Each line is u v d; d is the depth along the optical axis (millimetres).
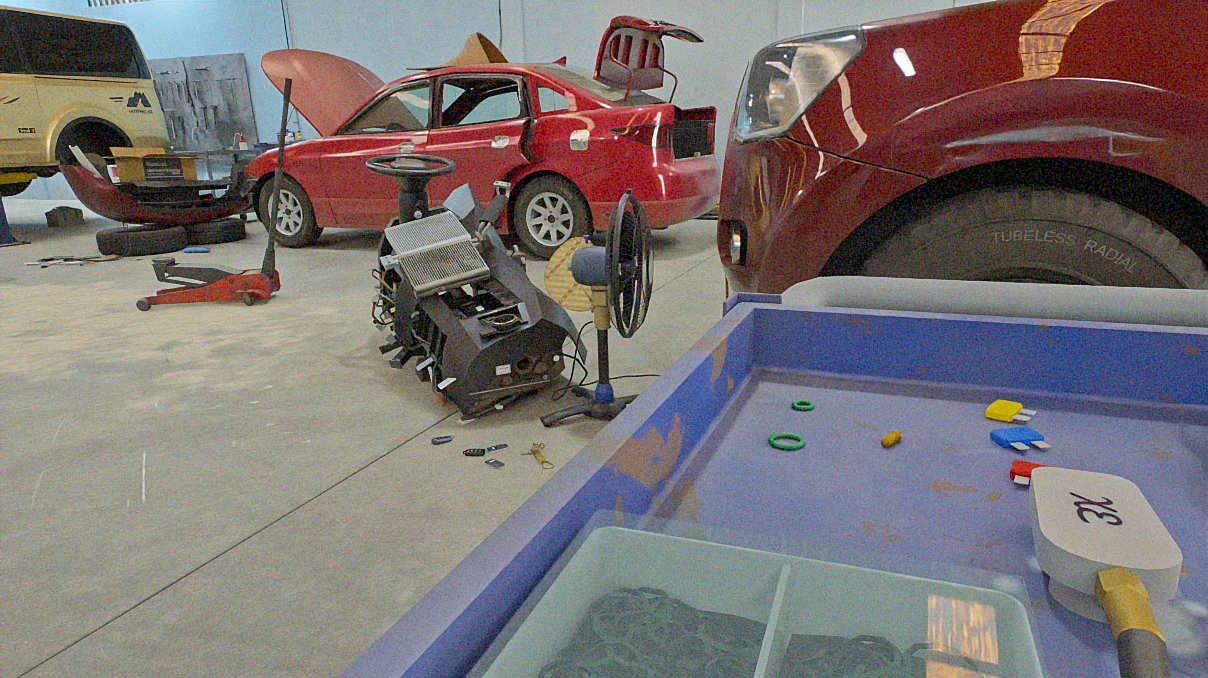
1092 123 1456
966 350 415
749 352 452
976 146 1534
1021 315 468
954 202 1628
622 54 5662
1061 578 225
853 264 2074
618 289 2190
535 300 2572
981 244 1574
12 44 7860
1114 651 212
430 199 5877
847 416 383
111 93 8678
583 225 5407
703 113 6375
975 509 289
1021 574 247
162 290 4534
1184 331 376
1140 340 383
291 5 10228
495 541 200
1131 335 384
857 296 500
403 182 3178
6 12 7833
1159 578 213
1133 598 200
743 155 1882
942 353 420
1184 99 1394
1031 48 1490
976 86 1510
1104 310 449
